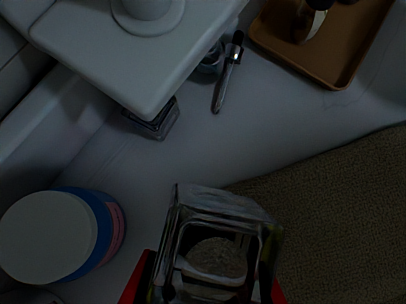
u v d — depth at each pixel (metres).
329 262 0.339
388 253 0.348
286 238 0.339
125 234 0.326
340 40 0.400
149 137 0.352
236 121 0.368
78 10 0.205
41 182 0.308
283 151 0.367
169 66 0.205
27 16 0.196
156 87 0.201
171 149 0.353
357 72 0.398
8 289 0.308
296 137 0.372
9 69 0.230
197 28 0.212
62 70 0.256
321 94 0.386
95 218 0.259
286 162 0.365
